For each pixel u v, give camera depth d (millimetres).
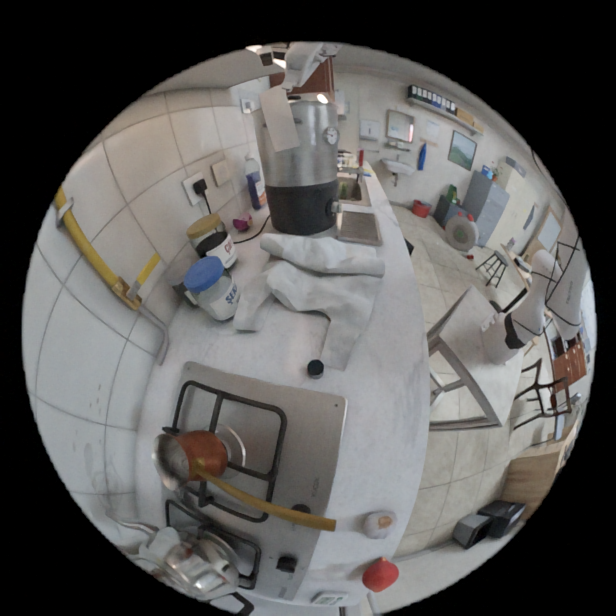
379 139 1426
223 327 354
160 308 331
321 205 390
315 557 132
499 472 555
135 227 197
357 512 182
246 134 376
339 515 182
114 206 121
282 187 340
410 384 279
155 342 325
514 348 274
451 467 765
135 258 226
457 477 705
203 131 208
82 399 106
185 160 229
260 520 162
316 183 333
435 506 627
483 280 1570
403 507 173
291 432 247
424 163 1515
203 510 169
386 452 230
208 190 367
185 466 168
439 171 1511
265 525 167
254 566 99
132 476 172
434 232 2029
